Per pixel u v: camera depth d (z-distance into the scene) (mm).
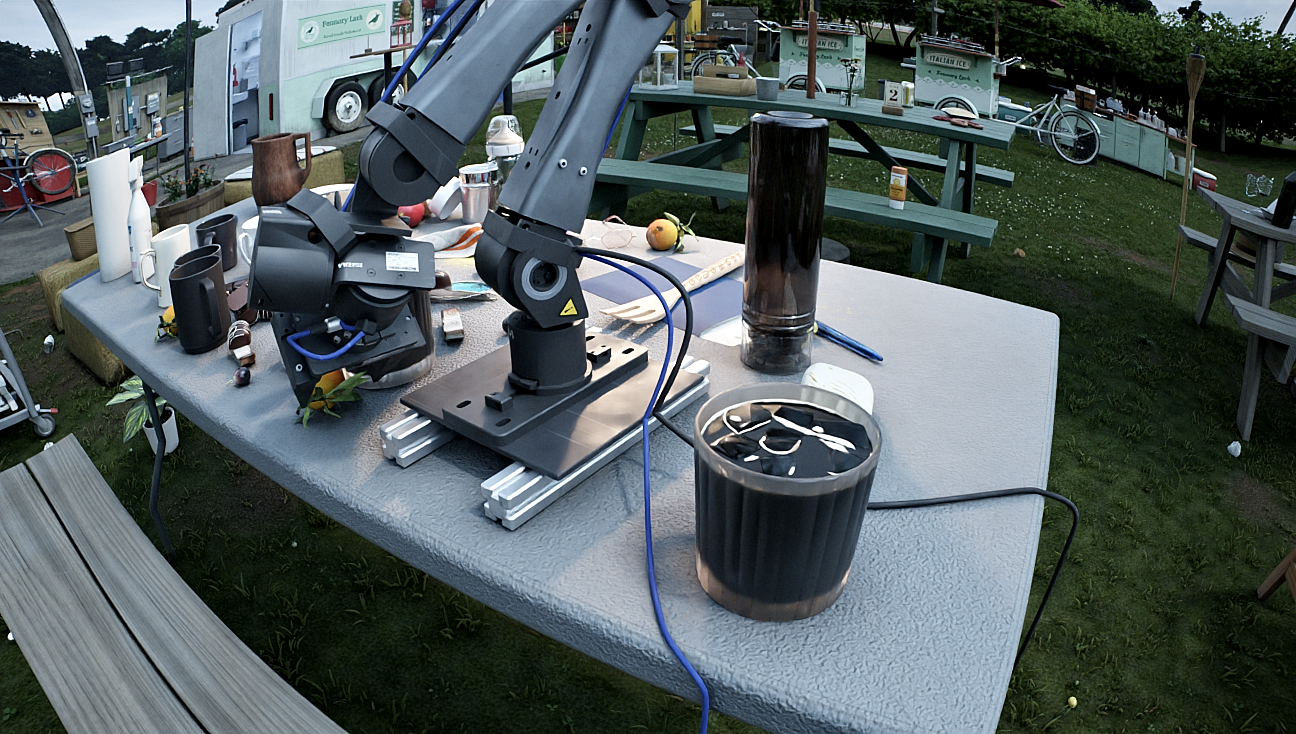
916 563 491
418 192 479
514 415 575
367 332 508
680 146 6022
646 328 840
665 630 436
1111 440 1992
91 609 722
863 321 866
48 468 1014
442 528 524
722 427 460
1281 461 1821
